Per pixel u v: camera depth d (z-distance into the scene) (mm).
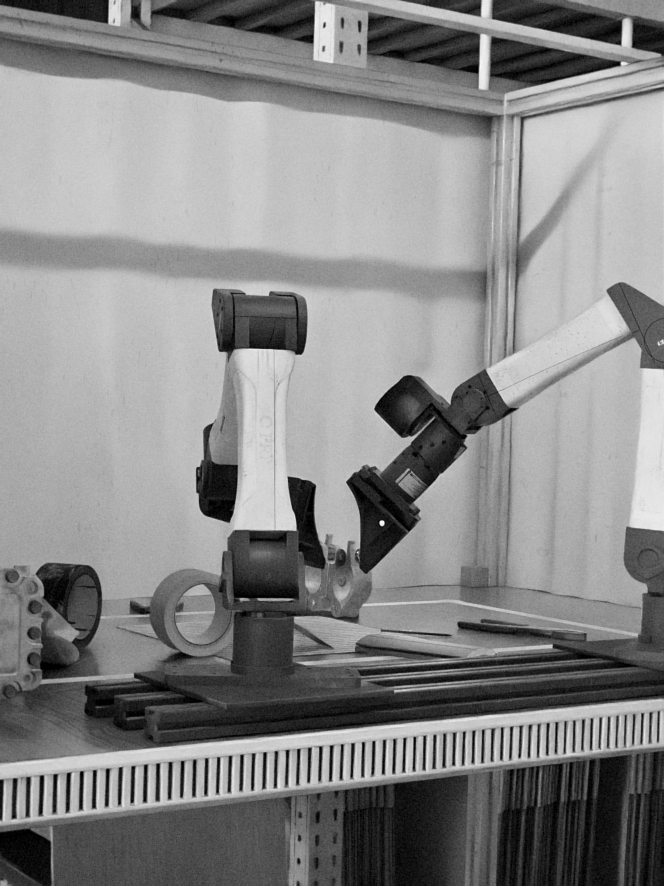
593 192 2860
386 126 2896
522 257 3010
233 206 2738
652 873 3933
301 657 2060
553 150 2948
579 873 3800
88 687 1628
